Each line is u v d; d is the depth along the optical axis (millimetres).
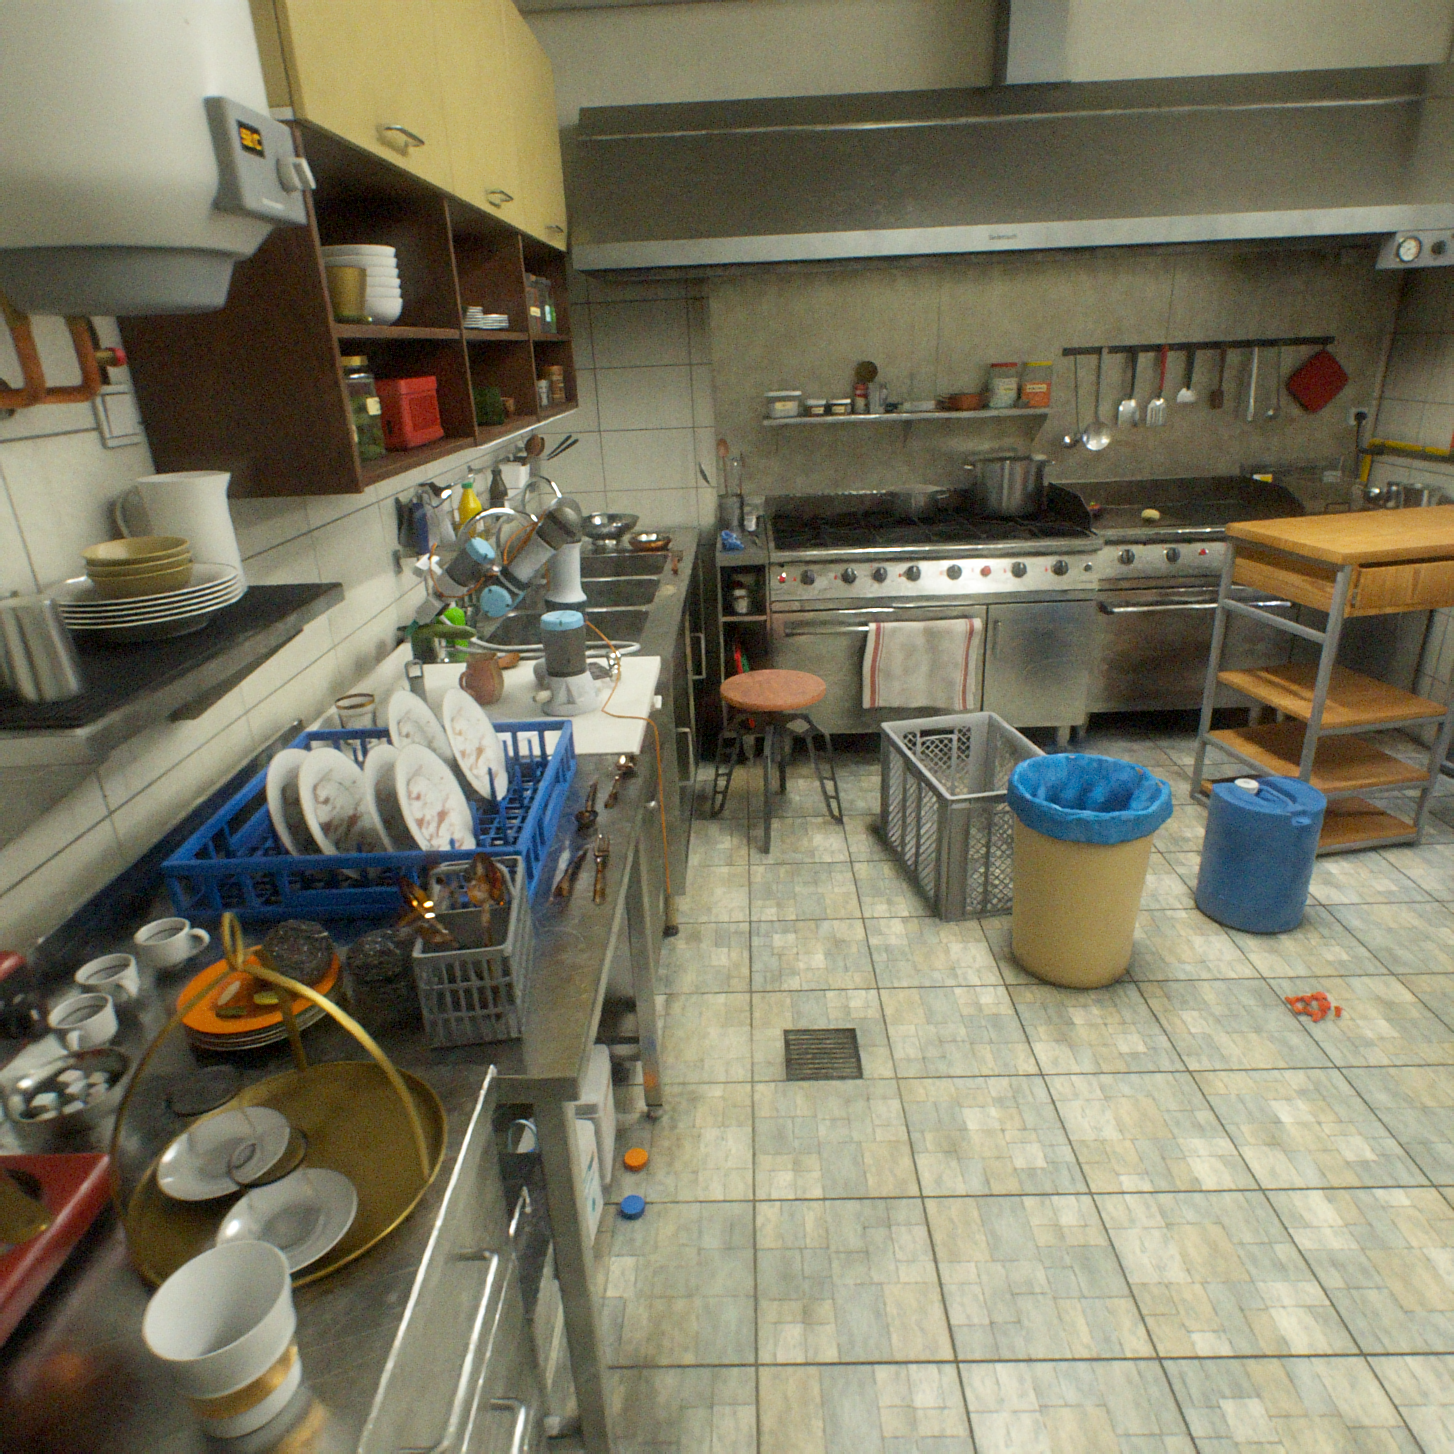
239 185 969
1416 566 2704
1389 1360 1578
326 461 1464
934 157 3301
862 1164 1997
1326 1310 1662
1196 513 3907
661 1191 1954
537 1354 1363
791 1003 2492
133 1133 938
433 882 1128
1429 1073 2169
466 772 1577
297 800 1417
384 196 1925
